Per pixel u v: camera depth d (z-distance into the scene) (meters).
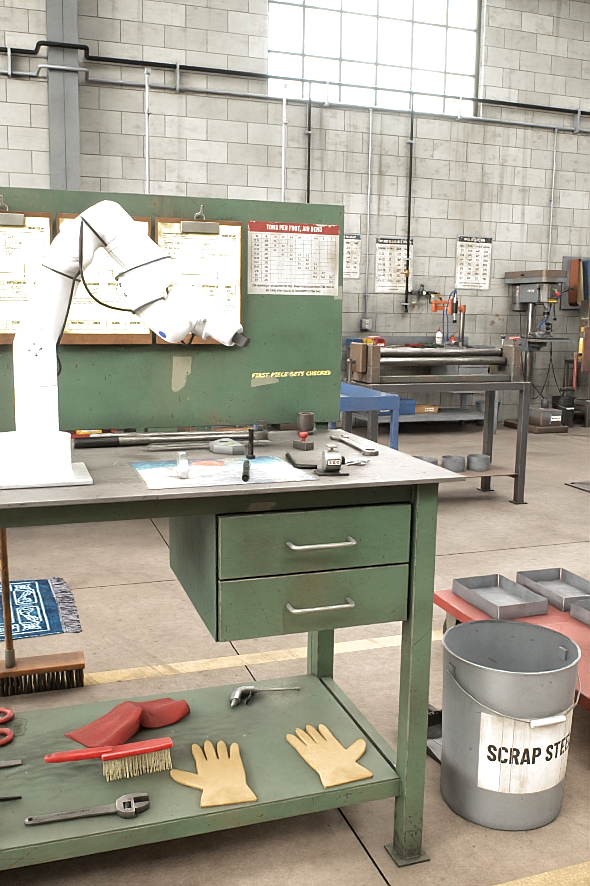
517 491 5.389
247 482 1.599
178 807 1.715
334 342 2.302
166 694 2.224
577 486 5.914
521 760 1.927
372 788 1.818
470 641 2.203
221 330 1.611
